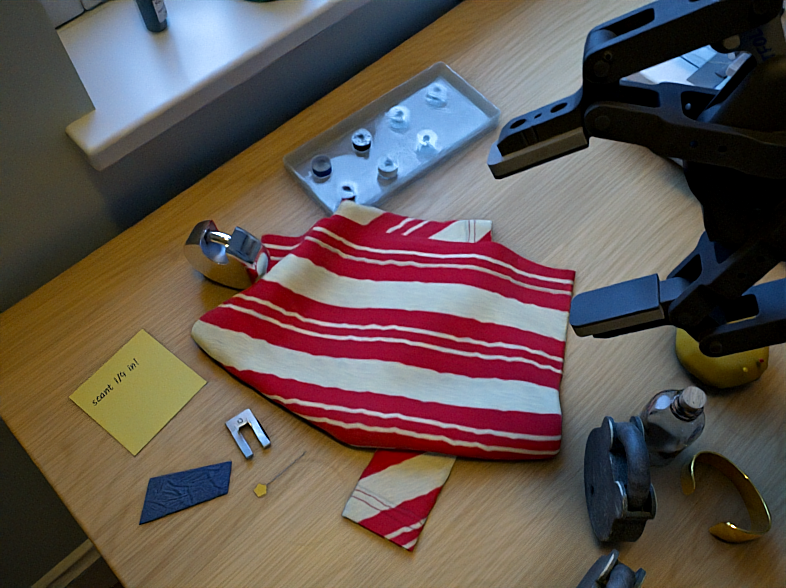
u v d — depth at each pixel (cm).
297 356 59.8
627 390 59.8
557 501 55.4
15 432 57.7
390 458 56.3
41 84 54.7
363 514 54.2
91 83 60.9
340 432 55.7
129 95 60.3
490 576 52.7
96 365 60.5
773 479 56.4
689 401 48.6
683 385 60.0
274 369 58.5
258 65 64.5
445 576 52.7
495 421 55.9
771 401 59.4
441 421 55.6
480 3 82.3
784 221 25.1
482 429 55.7
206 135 70.8
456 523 54.5
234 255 58.5
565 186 69.9
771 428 58.3
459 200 69.0
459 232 66.3
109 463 56.5
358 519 54.0
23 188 59.6
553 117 26.0
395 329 59.4
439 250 63.6
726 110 24.4
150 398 59.0
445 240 65.4
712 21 22.5
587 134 26.1
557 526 54.5
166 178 70.7
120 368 60.1
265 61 64.8
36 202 61.4
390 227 66.1
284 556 53.3
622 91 26.4
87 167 62.9
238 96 70.4
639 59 23.7
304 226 67.4
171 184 71.7
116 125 58.7
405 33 83.4
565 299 63.3
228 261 60.1
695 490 55.9
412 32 84.3
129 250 65.9
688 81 66.0
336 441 57.5
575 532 54.3
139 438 57.4
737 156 24.3
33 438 57.4
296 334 60.7
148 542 53.7
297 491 55.6
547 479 56.2
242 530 54.1
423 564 53.1
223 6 65.6
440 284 61.2
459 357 58.9
